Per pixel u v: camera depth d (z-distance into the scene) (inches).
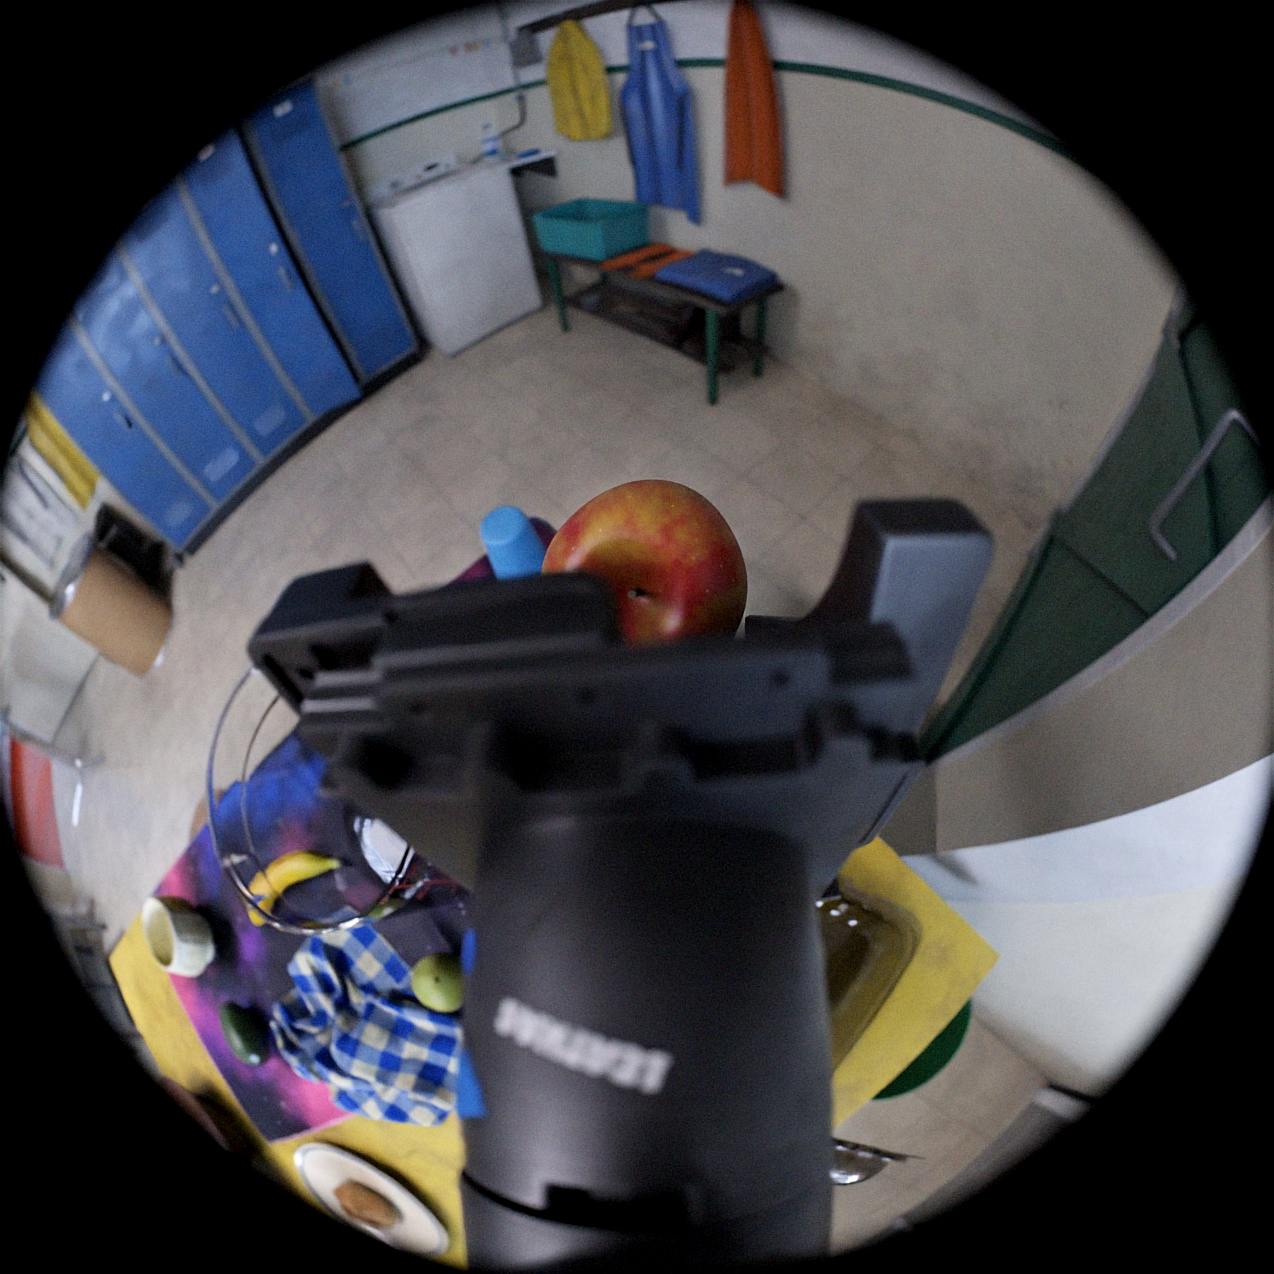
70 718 59.00
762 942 2.05
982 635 49.12
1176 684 7.55
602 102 43.19
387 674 2.07
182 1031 12.45
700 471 62.63
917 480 59.44
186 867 17.42
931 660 3.00
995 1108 24.01
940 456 60.48
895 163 30.94
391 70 34.64
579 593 2.34
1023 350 38.07
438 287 68.92
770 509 59.01
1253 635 4.26
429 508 65.04
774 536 57.24
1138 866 7.07
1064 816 10.16
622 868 2.21
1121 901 8.05
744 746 2.28
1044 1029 17.90
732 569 5.85
